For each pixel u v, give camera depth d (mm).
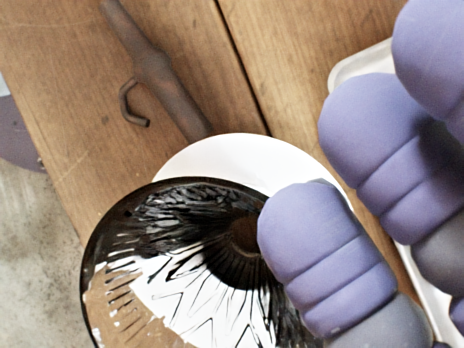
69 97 318
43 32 311
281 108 288
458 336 291
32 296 1322
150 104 306
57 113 322
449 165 68
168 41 294
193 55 293
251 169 278
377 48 254
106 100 312
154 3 291
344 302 75
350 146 71
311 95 283
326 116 74
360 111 70
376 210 73
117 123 314
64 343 1335
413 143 69
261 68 286
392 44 61
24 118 329
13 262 1310
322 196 79
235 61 289
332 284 75
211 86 295
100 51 306
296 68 281
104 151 321
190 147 283
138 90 306
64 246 1261
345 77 269
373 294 75
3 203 1273
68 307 1303
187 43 292
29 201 1253
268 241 80
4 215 1281
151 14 293
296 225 77
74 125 322
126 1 294
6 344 1382
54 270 1286
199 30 289
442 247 68
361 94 71
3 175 1252
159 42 296
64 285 1290
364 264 76
